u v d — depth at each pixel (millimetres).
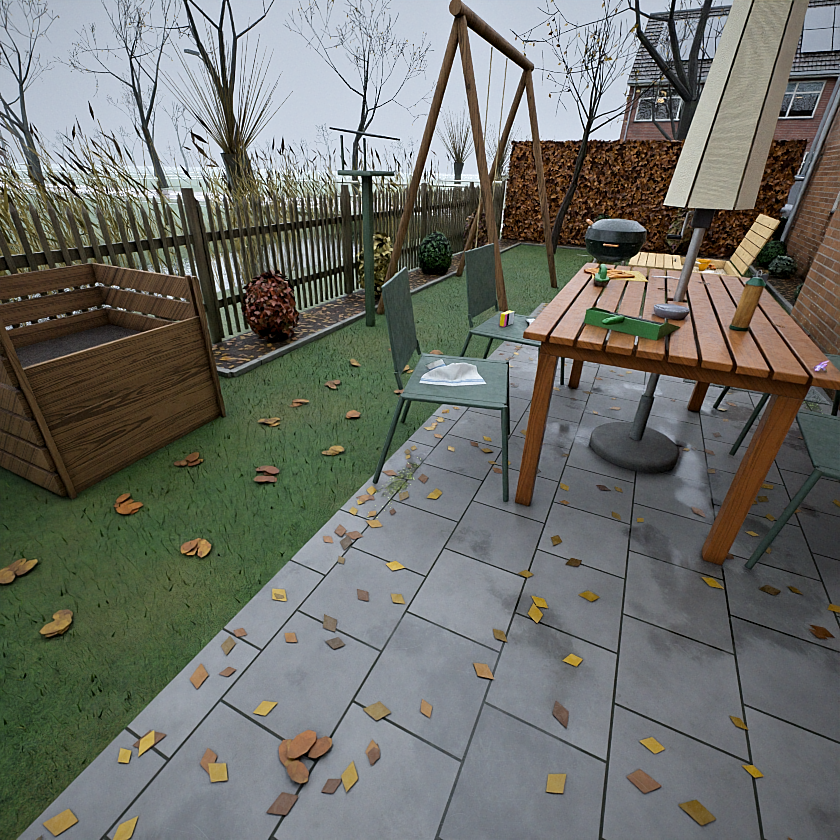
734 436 2364
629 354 1343
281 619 1347
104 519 1709
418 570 1524
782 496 1924
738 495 1444
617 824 938
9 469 1927
